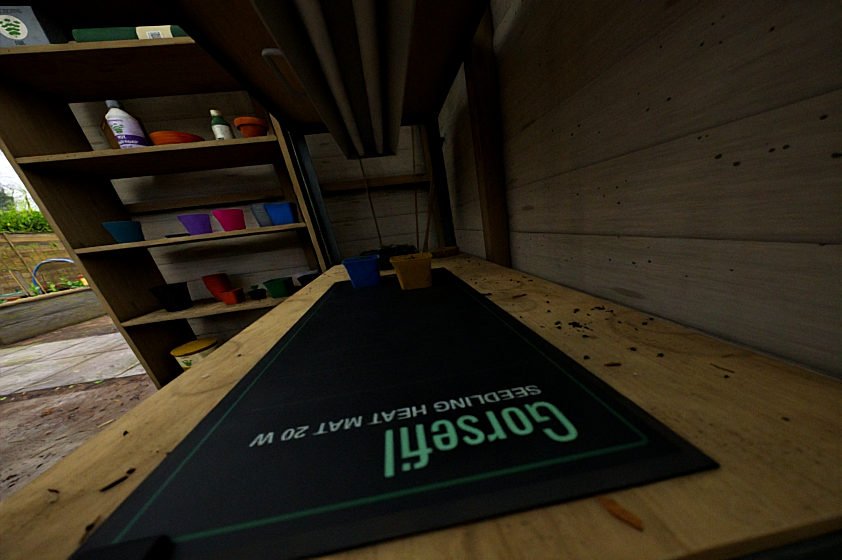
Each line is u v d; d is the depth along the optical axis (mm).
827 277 169
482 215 619
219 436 148
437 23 442
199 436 150
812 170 166
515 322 253
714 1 190
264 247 1196
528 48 403
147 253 1084
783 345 199
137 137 816
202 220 925
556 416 133
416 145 1144
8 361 1915
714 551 81
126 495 122
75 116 972
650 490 97
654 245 276
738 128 193
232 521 102
